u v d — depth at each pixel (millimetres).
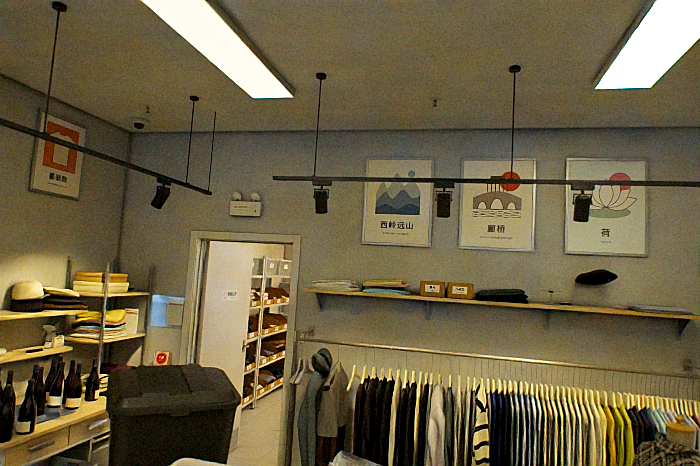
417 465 3208
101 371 4027
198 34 2361
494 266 3560
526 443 2945
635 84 2630
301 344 3476
